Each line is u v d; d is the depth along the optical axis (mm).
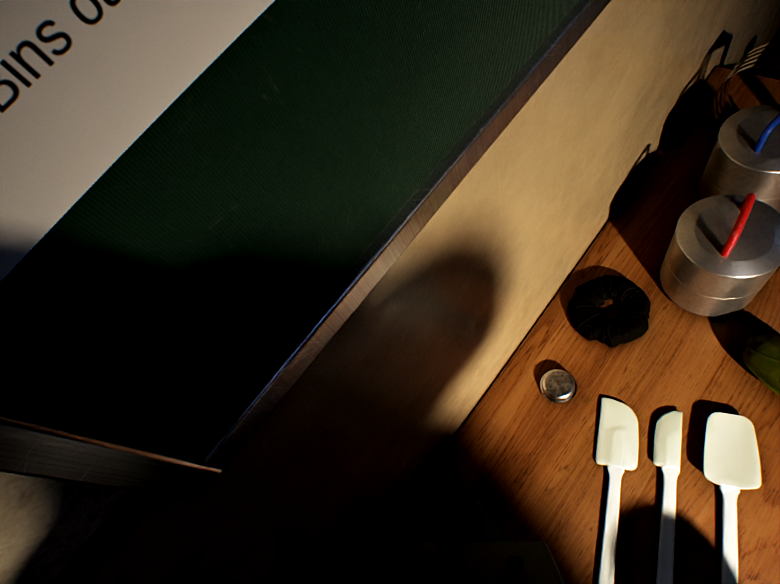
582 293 690
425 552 185
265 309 237
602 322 662
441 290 417
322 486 426
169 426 225
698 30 647
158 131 156
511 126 371
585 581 548
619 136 598
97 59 132
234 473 312
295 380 272
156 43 142
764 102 770
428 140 271
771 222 551
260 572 416
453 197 355
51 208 142
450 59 251
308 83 191
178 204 174
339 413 383
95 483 196
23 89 123
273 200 207
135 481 213
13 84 121
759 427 565
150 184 162
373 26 202
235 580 387
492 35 269
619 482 577
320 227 238
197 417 236
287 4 168
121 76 139
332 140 216
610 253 731
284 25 171
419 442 576
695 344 632
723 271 546
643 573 534
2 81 119
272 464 343
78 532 233
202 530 316
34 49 120
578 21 321
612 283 683
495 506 615
